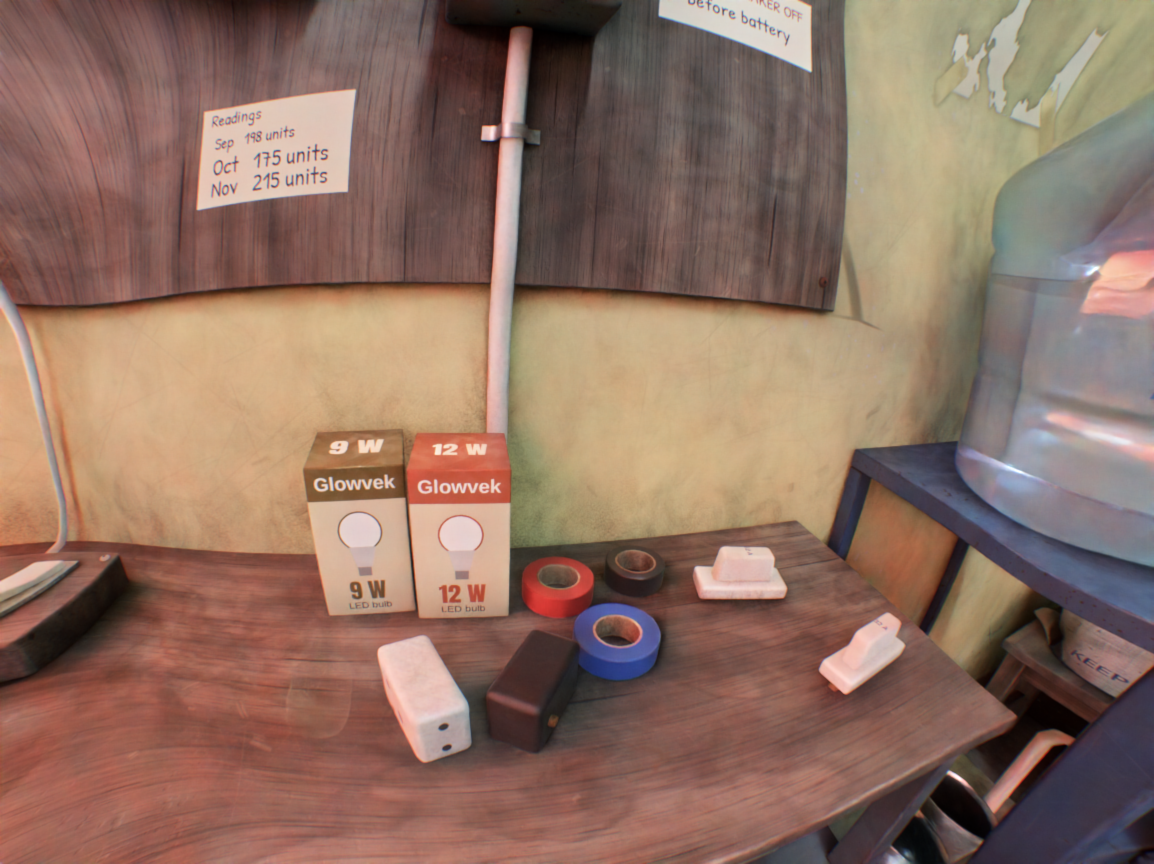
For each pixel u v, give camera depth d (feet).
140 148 0.798
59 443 0.979
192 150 0.839
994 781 2.707
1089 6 1.283
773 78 1.104
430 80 0.945
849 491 1.636
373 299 1.121
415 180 1.020
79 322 0.906
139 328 0.968
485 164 1.044
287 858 0.498
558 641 0.889
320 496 0.965
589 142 1.077
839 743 0.764
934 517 1.248
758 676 0.973
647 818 0.650
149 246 0.882
